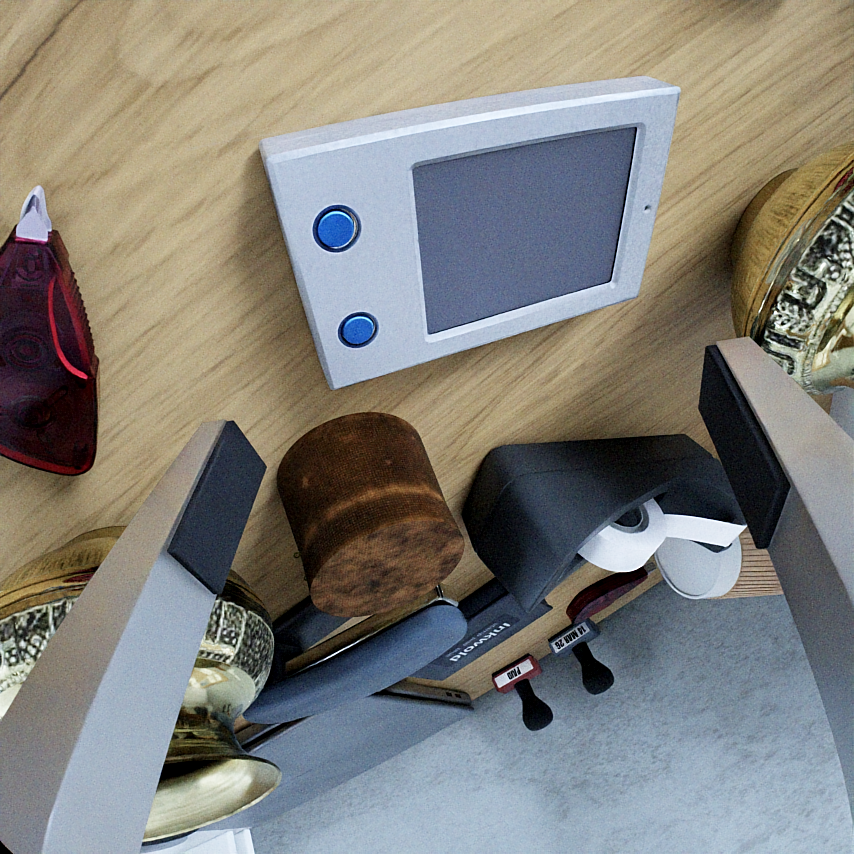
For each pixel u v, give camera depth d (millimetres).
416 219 144
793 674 442
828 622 58
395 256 147
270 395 185
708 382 90
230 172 132
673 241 209
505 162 143
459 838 513
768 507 70
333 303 150
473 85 140
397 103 136
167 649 82
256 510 223
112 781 66
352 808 584
